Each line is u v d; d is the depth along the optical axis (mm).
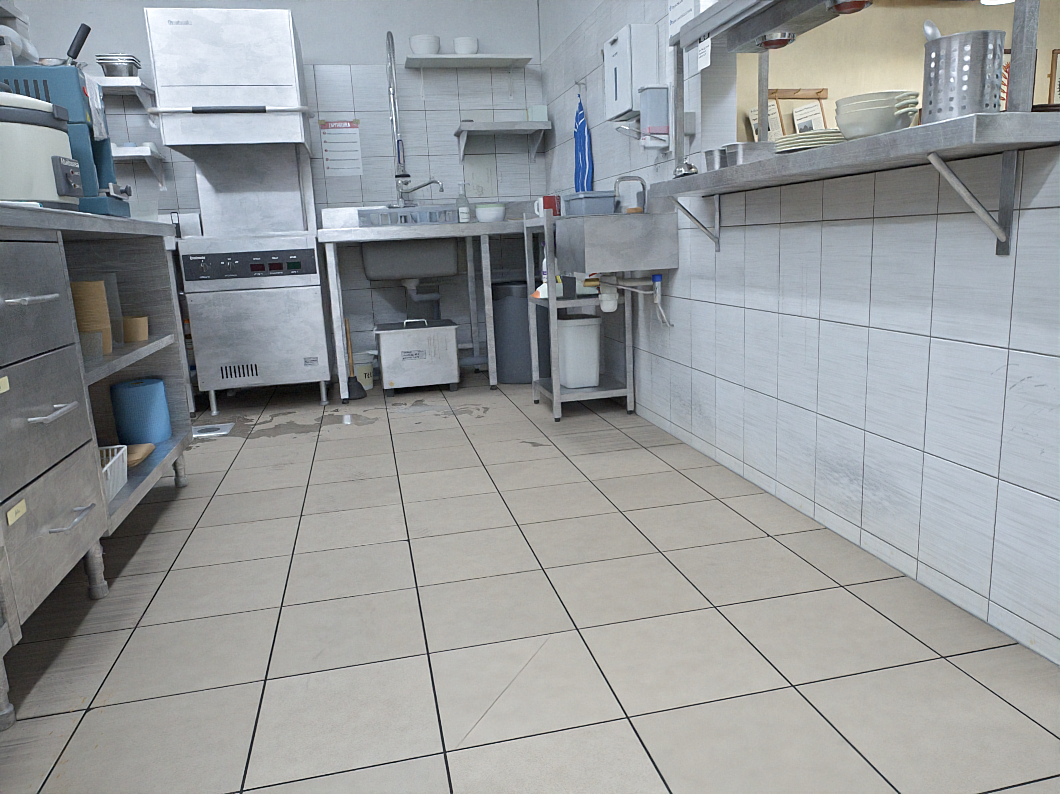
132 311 2571
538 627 1579
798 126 4882
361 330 4548
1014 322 1377
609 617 1606
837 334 1900
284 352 3799
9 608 1298
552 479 2542
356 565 1933
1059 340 1291
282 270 3719
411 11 4284
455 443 3060
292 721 1305
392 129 4375
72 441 1633
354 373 4240
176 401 2656
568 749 1198
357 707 1336
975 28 5072
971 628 1492
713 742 1197
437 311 4479
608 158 3465
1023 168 1329
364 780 1152
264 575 1900
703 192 2309
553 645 1506
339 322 3860
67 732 1307
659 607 1638
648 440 2961
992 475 1459
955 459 1549
